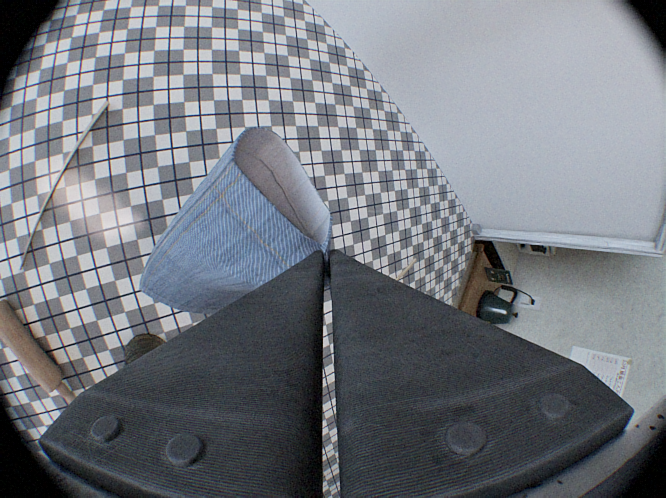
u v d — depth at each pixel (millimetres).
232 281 144
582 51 251
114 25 223
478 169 641
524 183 587
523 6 251
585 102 321
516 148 514
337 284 77
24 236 196
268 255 126
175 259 155
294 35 414
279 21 391
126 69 257
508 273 1029
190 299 220
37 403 189
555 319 1017
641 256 796
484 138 544
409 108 582
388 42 443
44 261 219
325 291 513
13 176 174
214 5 313
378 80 547
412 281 679
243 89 376
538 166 516
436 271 746
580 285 995
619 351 720
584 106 328
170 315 342
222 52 343
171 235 143
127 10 228
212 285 168
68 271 244
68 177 234
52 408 207
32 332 202
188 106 328
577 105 337
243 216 121
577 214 552
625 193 399
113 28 224
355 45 482
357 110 523
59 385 207
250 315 57
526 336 1081
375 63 506
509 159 553
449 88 477
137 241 307
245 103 382
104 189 270
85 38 200
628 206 416
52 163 214
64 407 222
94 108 241
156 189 318
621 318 775
